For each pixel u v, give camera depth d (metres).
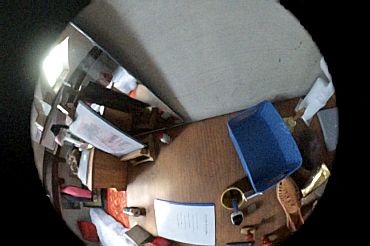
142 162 0.546
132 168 0.579
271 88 0.298
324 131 0.150
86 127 0.284
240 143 0.376
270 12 0.066
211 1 0.089
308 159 0.189
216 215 0.297
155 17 0.120
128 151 0.473
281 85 0.271
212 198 0.339
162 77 0.275
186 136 0.506
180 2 0.094
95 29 0.095
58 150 0.784
